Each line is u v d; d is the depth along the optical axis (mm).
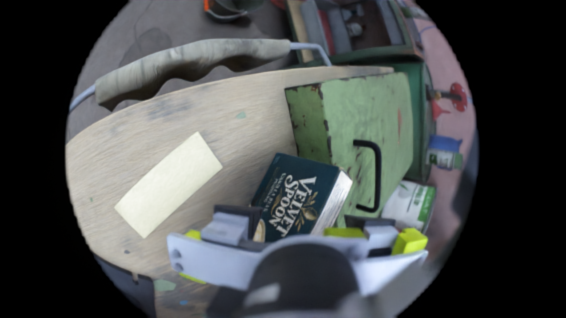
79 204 96
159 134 152
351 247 81
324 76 266
